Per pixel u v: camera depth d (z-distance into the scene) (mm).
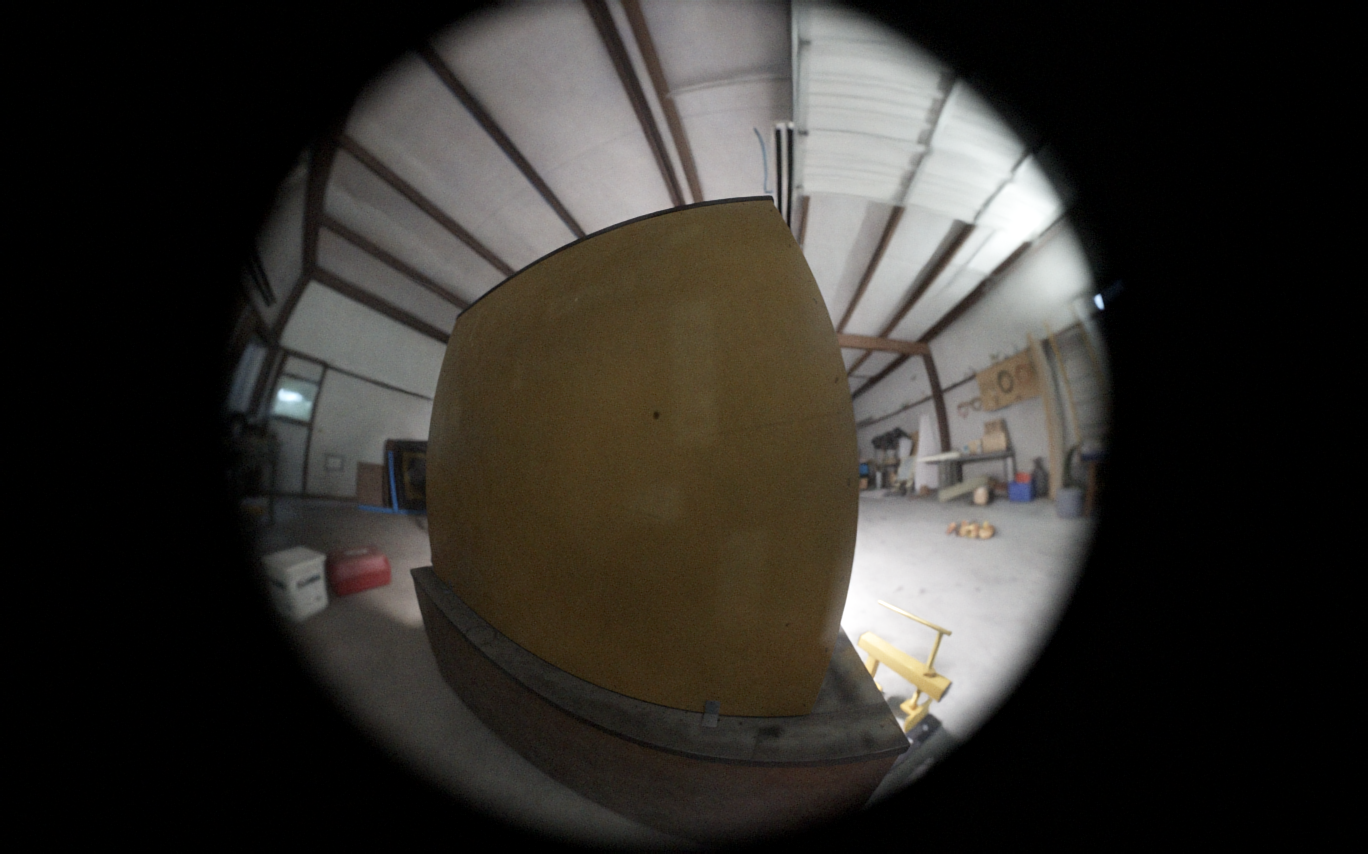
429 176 869
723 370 305
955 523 1154
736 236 348
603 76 601
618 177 1711
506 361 457
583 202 1968
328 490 1126
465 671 249
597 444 338
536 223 2081
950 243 1185
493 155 1025
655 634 249
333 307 1150
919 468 3240
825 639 176
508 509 372
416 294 2290
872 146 595
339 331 1341
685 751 106
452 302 2678
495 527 377
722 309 324
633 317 367
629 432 327
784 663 182
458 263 2176
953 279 1611
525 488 366
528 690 192
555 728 158
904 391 4574
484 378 479
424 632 480
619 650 254
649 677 227
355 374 1669
